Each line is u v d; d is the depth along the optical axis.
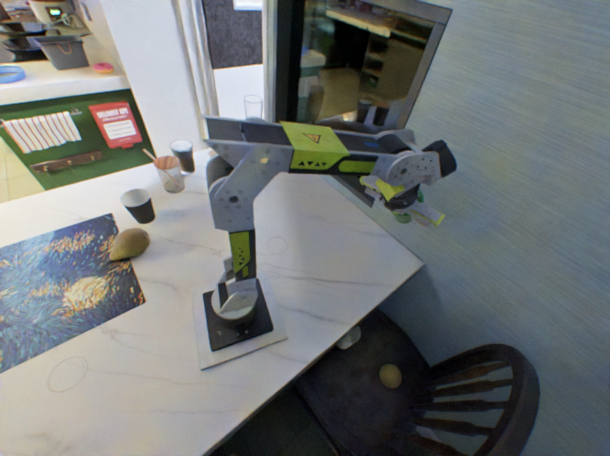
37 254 0.659
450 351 0.871
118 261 0.675
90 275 0.639
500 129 0.508
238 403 0.502
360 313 0.661
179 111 1.771
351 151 0.324
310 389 0.775
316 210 0.902
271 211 0.872
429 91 0.583
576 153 0.437
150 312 0.598
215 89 1.781
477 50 0.485
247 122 0.304
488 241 0.618
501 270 0.622
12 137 1.361
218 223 0.338
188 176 0.942
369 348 0.877
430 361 0.977
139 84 1.530
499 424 0.447
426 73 0.570
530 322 0.617
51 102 1.372
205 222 0.804
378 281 0.734
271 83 1.041
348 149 0.331
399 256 0.807
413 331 0.983
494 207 0.576
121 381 0.502
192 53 1.583
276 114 1.111
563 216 0.486
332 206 0.927
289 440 1.174
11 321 0.547
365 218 0.906
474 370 0.667
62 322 0.559
